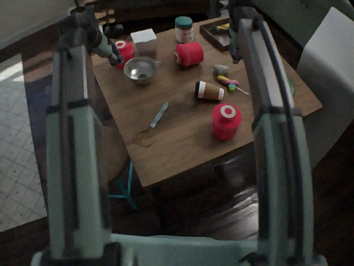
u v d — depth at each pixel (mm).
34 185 1841
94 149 441
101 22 2285
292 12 1585
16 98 2304
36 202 1777
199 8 2096
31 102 2232
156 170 857
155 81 1022
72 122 454
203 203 1506
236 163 1555
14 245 1677
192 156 846
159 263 522
